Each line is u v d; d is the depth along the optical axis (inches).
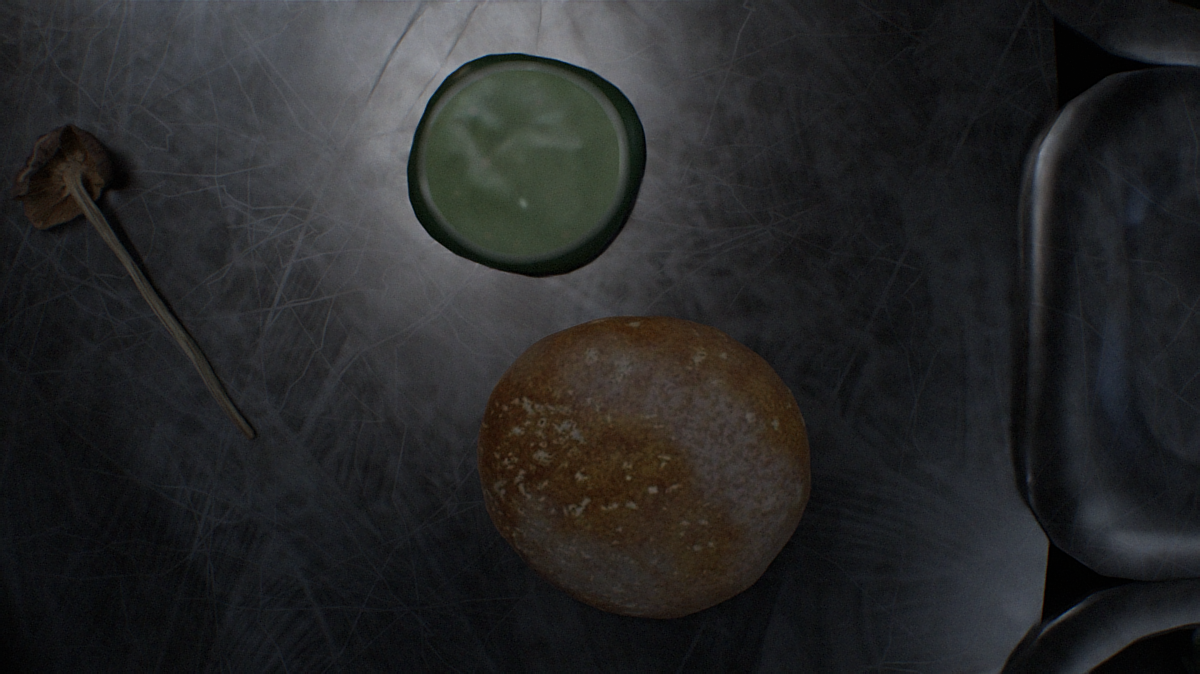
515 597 6.96
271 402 6.86
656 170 6.46
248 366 6.84
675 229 6.50
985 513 6.63
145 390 6.92
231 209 6.68
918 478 6.63
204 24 6.49
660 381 5.99
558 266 6.41
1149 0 5.91
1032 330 6.27
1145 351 6.37
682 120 6.39
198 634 7.19
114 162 6.68
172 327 6.71
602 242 6.37
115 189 6.71
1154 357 6.37
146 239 6.75
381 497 6.91
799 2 6.22
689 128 6.40
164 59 6.55
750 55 6.30
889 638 6.82
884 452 6.62
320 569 7.03
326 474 6.92
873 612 6.80
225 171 6.64
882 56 6.23
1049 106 6.19
